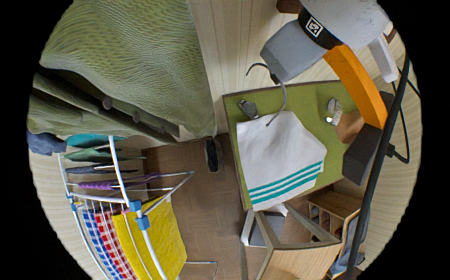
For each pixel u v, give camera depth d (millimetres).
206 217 1132
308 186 403
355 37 53
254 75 402
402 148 304
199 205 1159
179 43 69
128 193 895
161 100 132
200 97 137
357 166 76
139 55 66
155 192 1202
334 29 59
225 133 1215
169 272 440
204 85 125
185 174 1224
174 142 324
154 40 55
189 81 104
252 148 442
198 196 1177
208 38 237
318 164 397
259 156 436
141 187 1091
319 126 442
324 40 83
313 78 462
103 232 322
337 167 408
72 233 250
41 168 198
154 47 60
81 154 337
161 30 50
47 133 125
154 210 575
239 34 239
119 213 382
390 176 391
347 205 678
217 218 1126
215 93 476
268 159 429
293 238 1024
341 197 841
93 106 79
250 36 247
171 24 50
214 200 1162
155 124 220
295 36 95
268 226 543
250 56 312
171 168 1242
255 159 436
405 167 256
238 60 322
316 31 81
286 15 193
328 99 461
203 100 148
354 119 399
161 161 1260
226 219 1119
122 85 75
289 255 334
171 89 122
